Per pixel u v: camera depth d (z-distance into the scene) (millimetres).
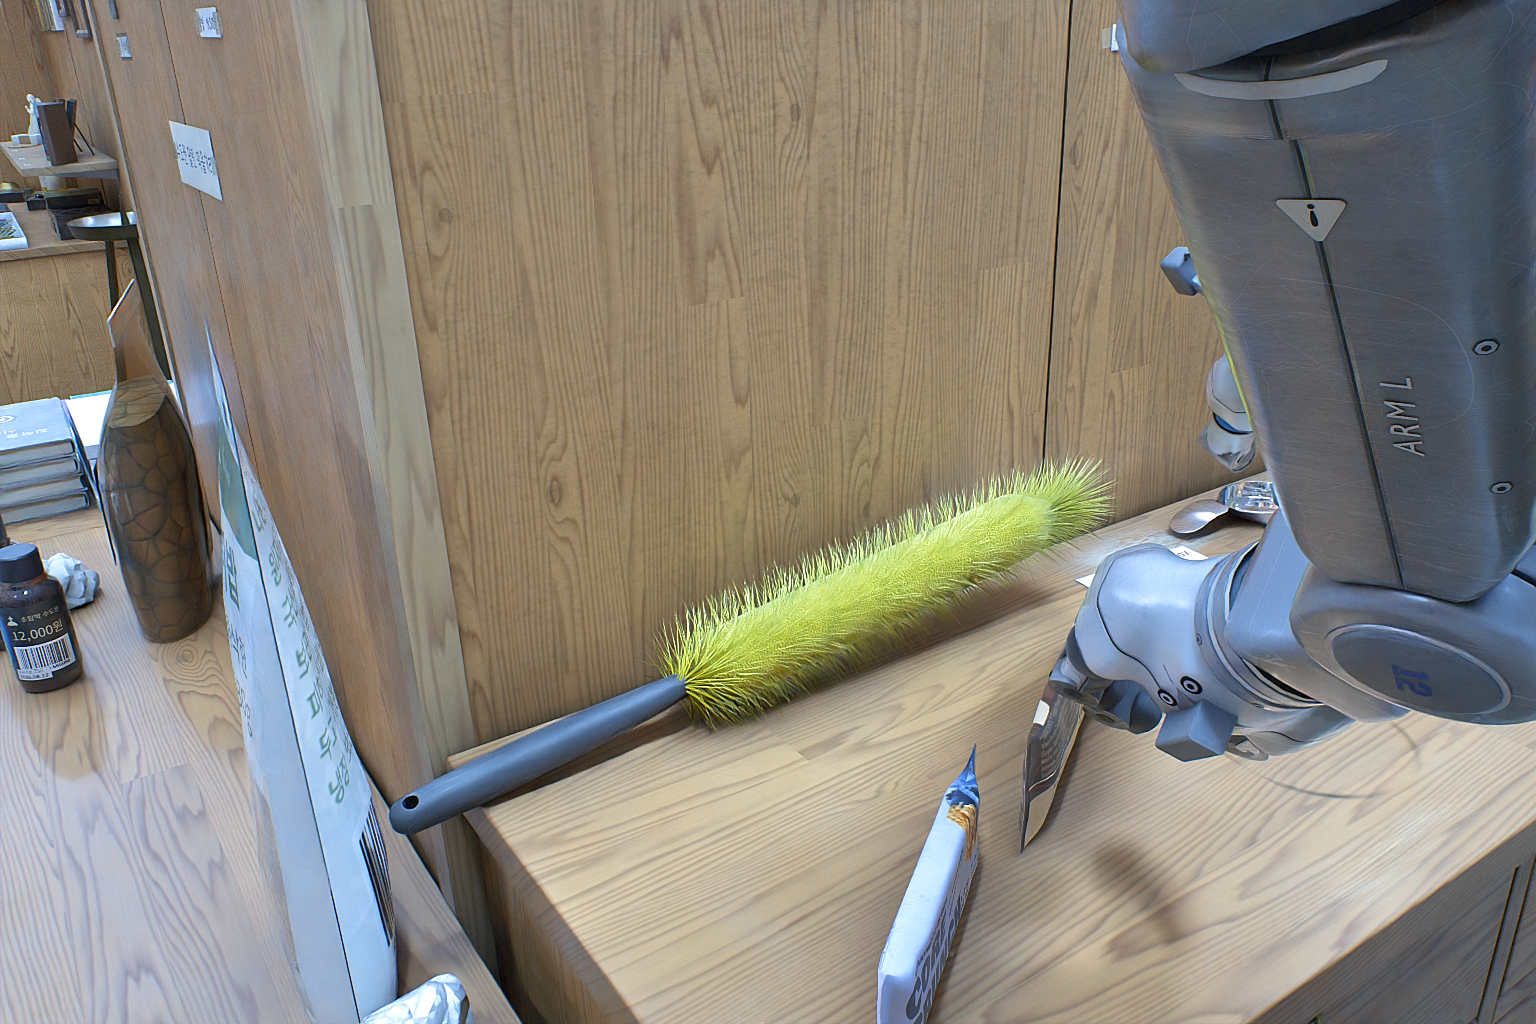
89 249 3902
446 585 634
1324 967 501
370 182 550
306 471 784
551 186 603
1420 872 552
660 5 605
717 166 651
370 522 663
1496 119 178
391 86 546
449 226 580
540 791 630
